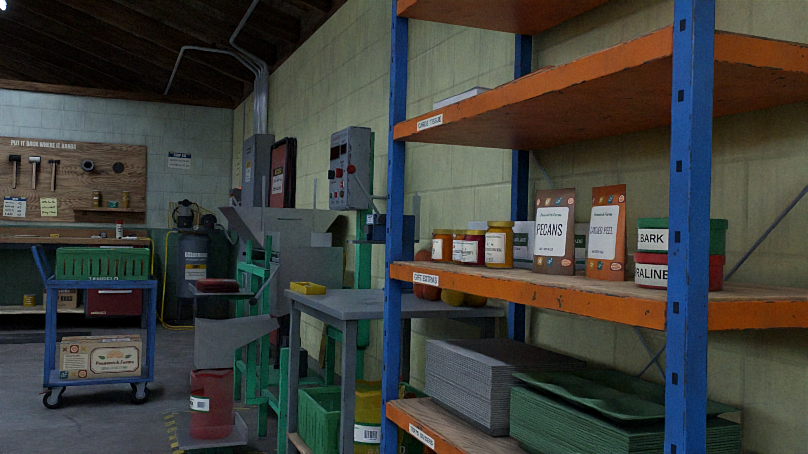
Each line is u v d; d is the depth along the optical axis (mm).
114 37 7334
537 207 1646
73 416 3907
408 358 3039
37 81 11677
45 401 4044
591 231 1492
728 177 1556
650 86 1254
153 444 3438
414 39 3236
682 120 1015
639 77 1186
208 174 8149
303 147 5116
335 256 3440
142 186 7870
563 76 1288
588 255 1490
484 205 2576
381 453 2092
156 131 7943
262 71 6245
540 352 1906
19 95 7452
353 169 2756
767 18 1476
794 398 1394
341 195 3144
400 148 2087
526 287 1383
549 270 1569
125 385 4684
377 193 3637
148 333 4602
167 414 3986
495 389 1695
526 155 2245
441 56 2959
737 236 1529
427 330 3010
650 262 1207
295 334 2858
